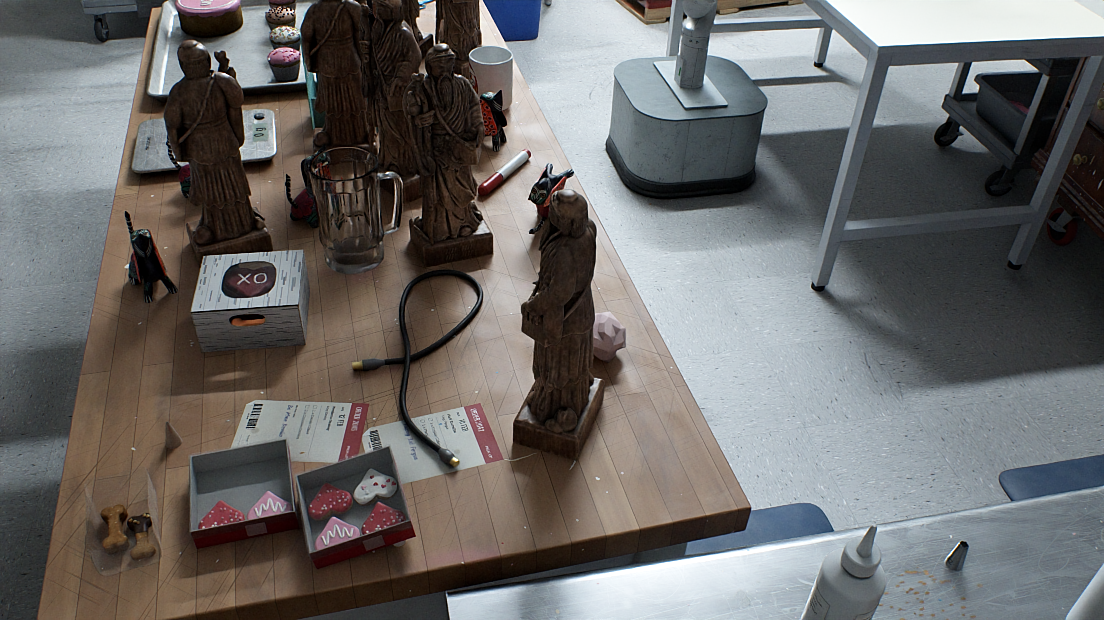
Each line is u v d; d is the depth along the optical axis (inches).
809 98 147.22
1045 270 112.98
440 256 49.38
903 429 91.33
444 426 40.62
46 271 106.76
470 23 64.95
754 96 120.88
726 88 122.42
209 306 42.54
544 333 35.83
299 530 36.08
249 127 59.33
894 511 83.34
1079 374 98.36
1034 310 106.74
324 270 49.04
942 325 104.09
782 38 165.54
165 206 53.30
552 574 42.64
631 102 118.36
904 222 104.46
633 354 44.64
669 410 41.80
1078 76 105.96
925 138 138.25
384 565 34.97
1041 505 38.85
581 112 140.91
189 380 42.32
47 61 150.07
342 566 34.87
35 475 83.39
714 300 106.32
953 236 118.09
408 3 65.78
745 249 114.34
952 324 104.28
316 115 59.20
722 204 122.12
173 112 43.79
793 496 84.39
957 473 87.05
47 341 97.44
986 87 126.17
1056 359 100.15
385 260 49.88
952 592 35.41
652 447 40.04
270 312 42.90
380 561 35.11
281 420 40.58
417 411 41.27
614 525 36.76
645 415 41.51
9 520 79.42
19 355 95.62
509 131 61.31
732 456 87.96
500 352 44.47
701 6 113.42
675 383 43.17
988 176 130.20
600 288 48.55
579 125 137.69
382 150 54.20
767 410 92.85
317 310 46.47
